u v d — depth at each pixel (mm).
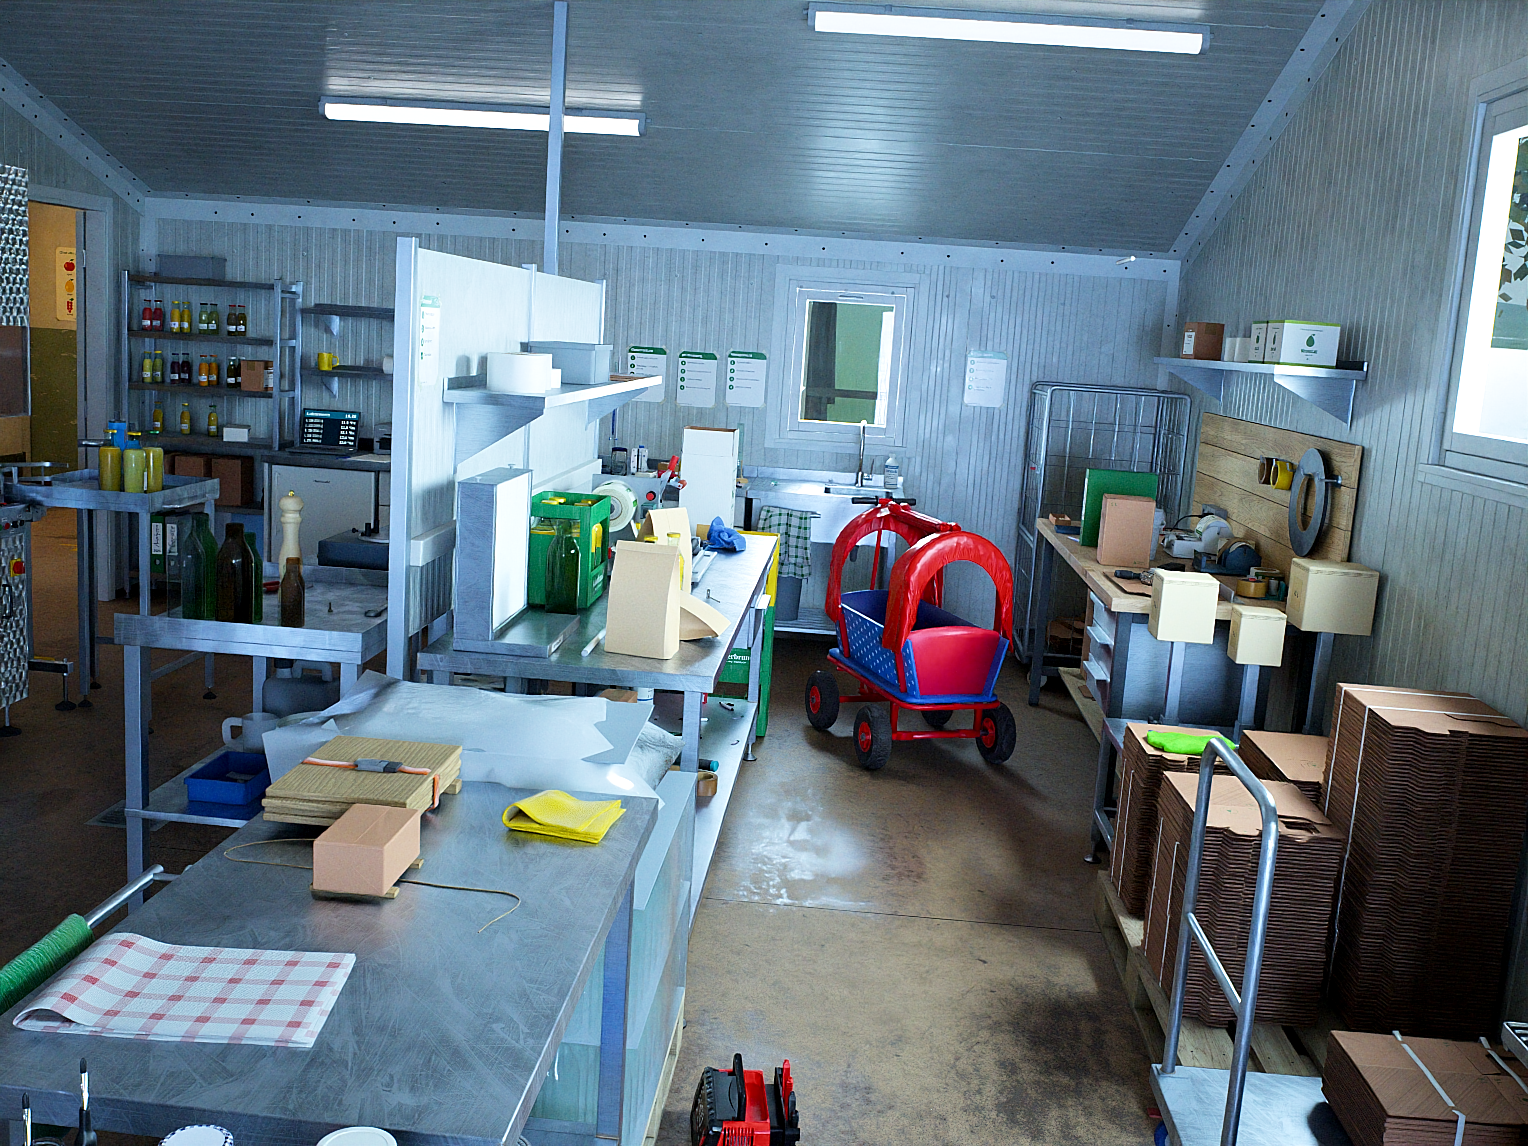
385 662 6877
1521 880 3325
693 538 4803
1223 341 6545
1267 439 5600
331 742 2389
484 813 2291
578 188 7279
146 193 7807
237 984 1647
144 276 7583
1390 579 4296
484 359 3876
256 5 5688
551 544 3912
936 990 3780
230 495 7815
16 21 5961
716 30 5610
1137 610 4726
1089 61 5601
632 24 5612
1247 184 6311
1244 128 6035
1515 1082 2746
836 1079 3290
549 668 3316
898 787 5485
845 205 7214
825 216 7377
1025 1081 3335
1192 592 4383
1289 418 5442
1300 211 5483
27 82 6533
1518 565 3468
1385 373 4459
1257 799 2519
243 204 7835
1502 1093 2700
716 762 4704
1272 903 3330
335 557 4291
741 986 3729
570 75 6076
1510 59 3702
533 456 4553
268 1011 1586
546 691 6382
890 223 7400
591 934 1865
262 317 7934
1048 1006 3728
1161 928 3610
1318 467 4841
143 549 5387
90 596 6012
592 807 2304
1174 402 7275
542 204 7530
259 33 5917
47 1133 1709
